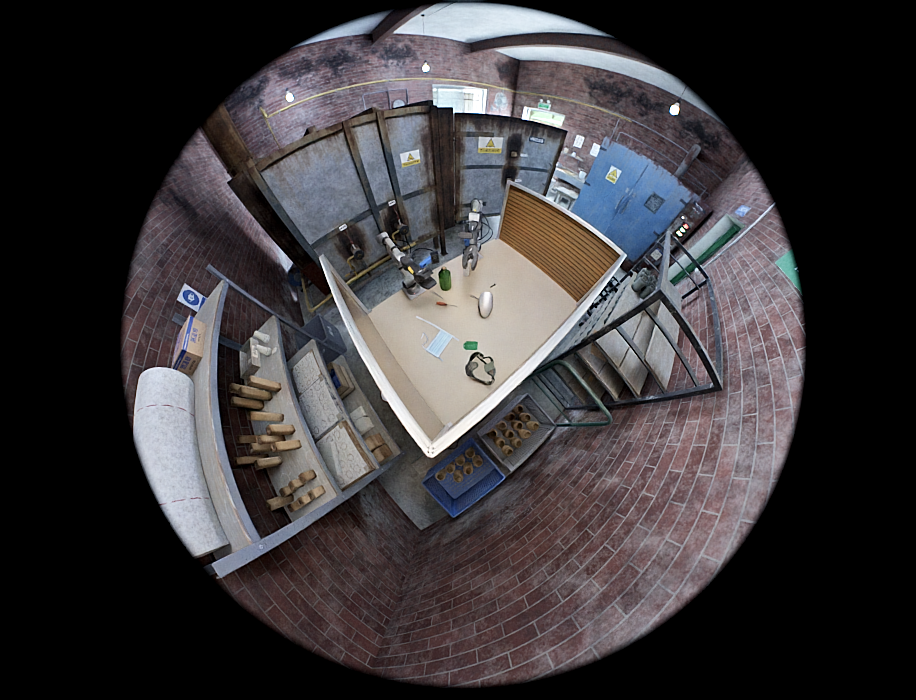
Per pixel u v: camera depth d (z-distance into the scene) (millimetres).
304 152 511
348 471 853
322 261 607
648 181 1157
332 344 1584
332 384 1132
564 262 1103
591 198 2131
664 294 377
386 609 283
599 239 776
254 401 550
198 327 255
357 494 986
